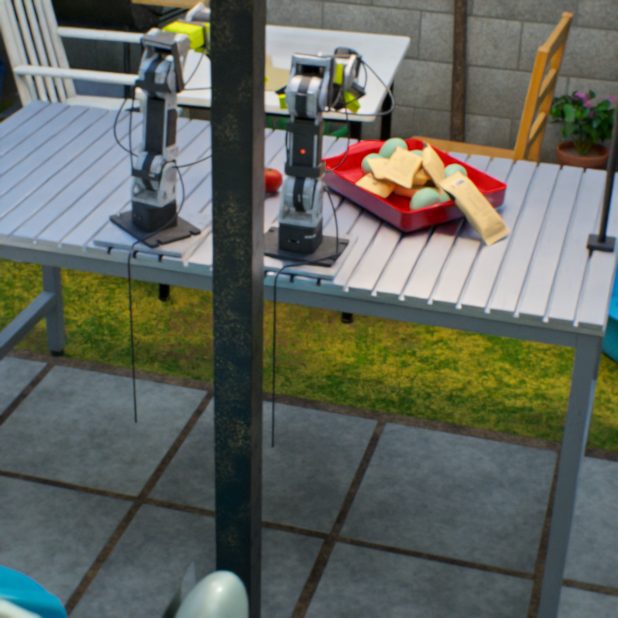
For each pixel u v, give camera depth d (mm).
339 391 3760
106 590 2977
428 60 5224
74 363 3864
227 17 1952
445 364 3910
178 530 3176
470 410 3689
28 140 3302
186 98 3828
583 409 2629
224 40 1970
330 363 3898
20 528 3168
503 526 3222
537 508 3290
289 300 2704
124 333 4027
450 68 5211
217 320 2203
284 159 3232
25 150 3242
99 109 3516
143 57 2703
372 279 2667
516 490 3356
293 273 2674
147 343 3976
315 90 2580
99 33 4489
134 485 3334
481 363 3904
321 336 4041
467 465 3448
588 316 2550
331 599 2970
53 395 3701
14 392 3710
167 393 3725
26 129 3370
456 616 2930
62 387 3740
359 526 3208
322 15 5259
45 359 3880
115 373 3819
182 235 2780
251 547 2418
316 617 2916
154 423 3588
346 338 4034
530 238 2860
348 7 5212
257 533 2446
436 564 3088
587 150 5003
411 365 3892
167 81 2678
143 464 3416
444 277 2683
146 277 2776
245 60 1975
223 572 1428
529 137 3918
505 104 5217
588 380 2596
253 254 2135
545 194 3079
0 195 2997
